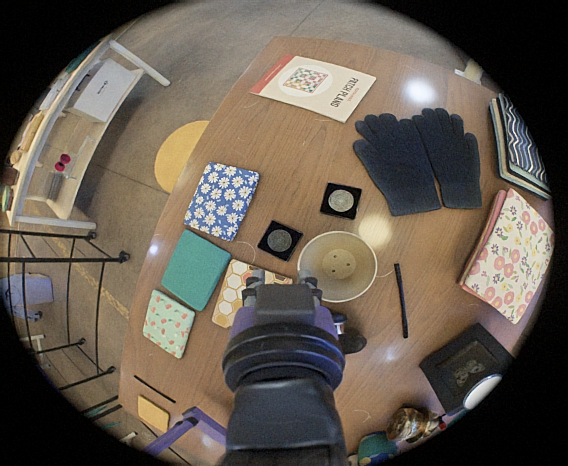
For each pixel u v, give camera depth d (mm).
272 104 423
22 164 863
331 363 106
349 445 320
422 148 333
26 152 865
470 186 305
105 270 1550
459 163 311
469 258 304
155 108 1543
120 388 506
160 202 1417
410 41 1016
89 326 1621
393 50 1057
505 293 235
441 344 306
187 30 1638
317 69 397
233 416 81
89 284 1618
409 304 333
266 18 1364
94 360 1614
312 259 353
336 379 110
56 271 1848
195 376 429
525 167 210
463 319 299
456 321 303
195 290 423
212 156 449
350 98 375
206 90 1411
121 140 1623
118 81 1192
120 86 1237
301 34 1252
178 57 1576
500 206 259
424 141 333
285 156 408
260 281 230
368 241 361
